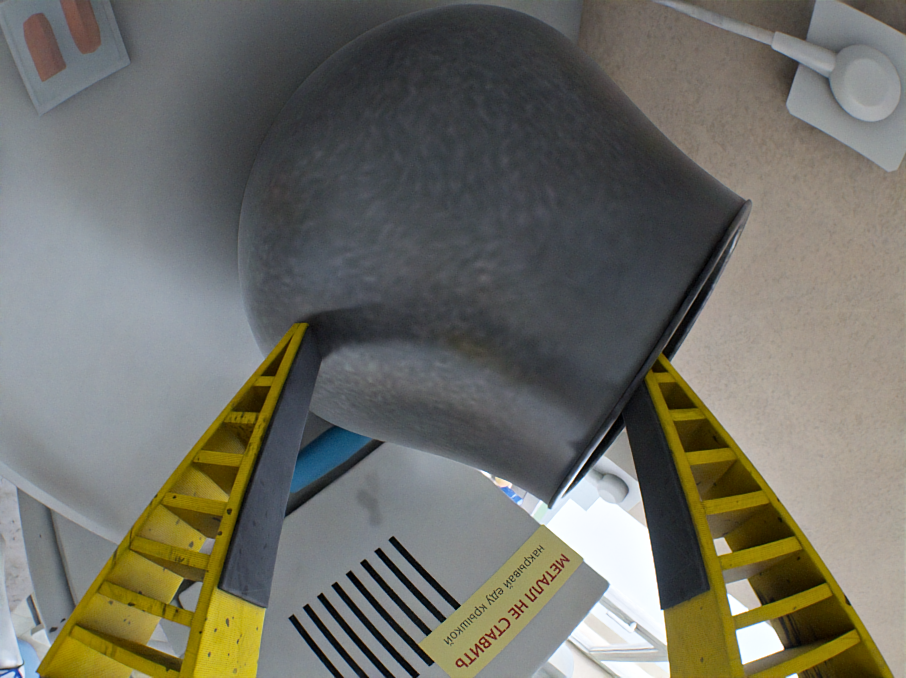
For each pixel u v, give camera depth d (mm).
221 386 212
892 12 79
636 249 82
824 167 170
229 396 220
